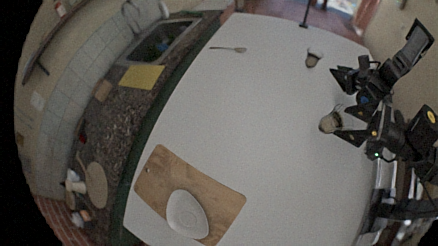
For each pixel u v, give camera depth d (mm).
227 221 291
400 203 128
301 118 435
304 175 351
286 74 522
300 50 591
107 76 629
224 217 297
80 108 480
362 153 356
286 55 574
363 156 350
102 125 464
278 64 548
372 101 208
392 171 273
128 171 468
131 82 566
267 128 426
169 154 385
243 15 777
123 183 429
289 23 719
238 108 463
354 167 338
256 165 376
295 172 358
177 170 362
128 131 447
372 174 309
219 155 395
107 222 244
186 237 269
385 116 165
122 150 410
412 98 808
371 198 246
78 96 452
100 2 342
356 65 549
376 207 220
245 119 444
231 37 652
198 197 325
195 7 1190
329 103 455
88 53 446
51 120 239
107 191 318
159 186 336
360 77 305
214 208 310
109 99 534
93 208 259
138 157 537
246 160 385
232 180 359
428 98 489
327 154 373
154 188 332
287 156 382
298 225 278
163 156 382
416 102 724
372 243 138
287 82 503
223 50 603
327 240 230
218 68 551
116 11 508
